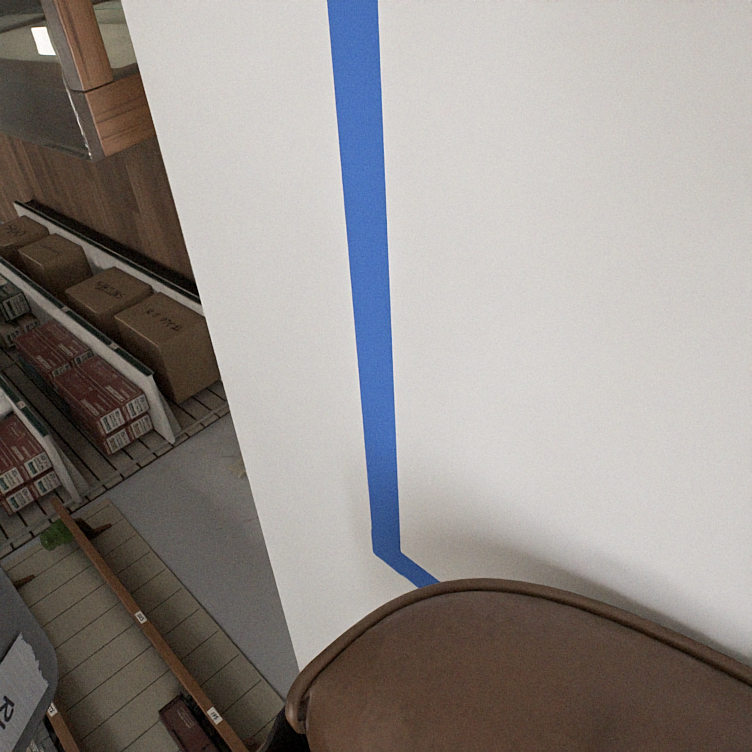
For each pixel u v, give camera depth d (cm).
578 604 33.8
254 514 218.3
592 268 26.0
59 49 47.9
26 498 237.7
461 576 46.4
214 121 42.3
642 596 33.0
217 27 37.2
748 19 18.3
